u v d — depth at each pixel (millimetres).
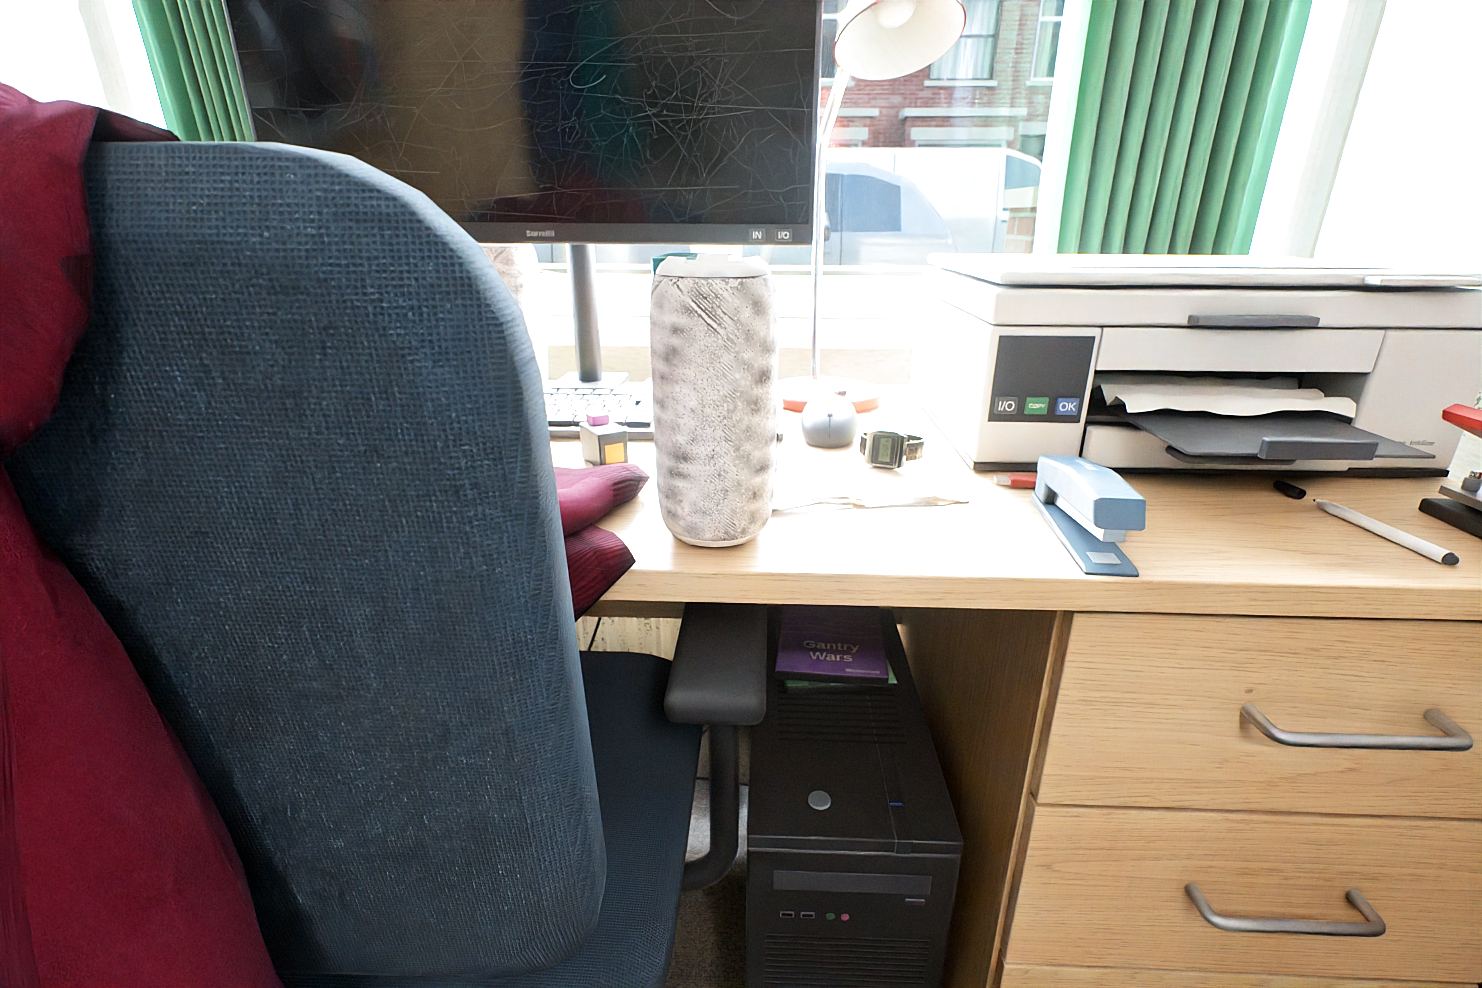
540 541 284
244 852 363
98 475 264
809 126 661
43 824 246
